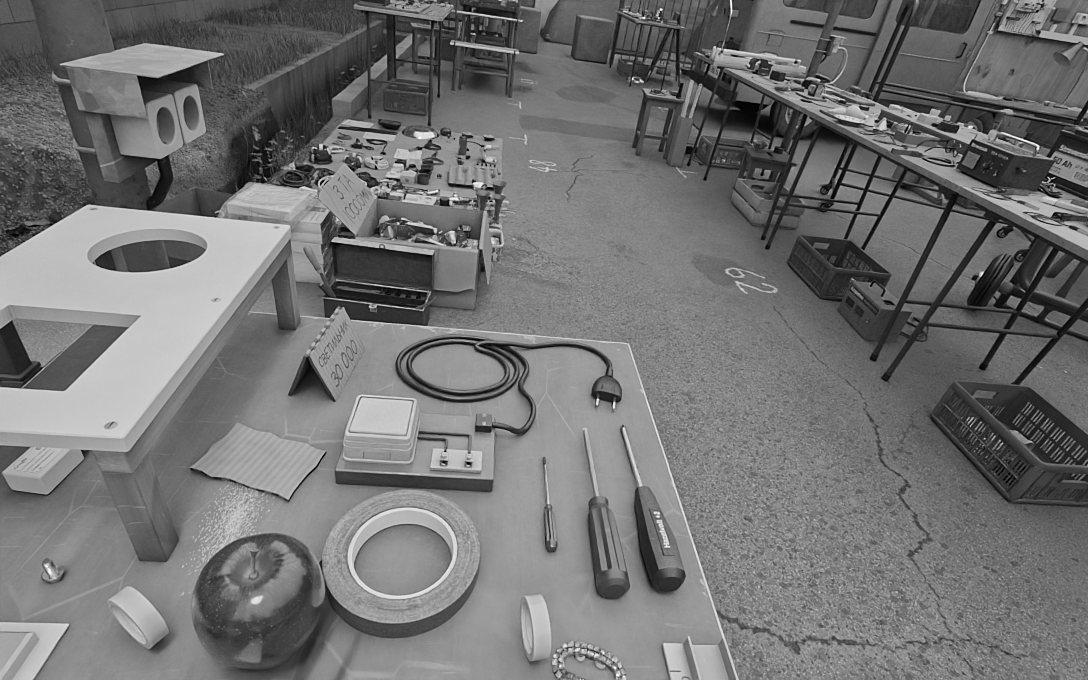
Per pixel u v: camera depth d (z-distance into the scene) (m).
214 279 0.517
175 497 0.470
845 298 2.595
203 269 0.529
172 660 0.368
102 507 0.453
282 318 0.675
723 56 4.006
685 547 0.497
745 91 5.526
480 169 3.581
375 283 2.110
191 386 0.438
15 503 0.446
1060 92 4.256
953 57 5.394
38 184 2.334
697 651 0.417
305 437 0.544
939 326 2.042
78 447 0.355
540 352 0.716
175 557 0.427
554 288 2.467
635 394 0.670
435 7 4.505
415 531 0.474
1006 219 1.705
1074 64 4.148
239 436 0.529
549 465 0.556
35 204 2.367
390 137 4.005
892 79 5.479
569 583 0.453
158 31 4.798
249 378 0.603
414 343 0.685
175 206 2.226
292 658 0.379
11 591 0.391
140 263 0.721
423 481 0.506
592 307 2.372
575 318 2.279
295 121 4.603
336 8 8.207
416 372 0.649
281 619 0.332
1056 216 1.641
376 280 2.055
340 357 0.614
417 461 0.514
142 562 0.420
